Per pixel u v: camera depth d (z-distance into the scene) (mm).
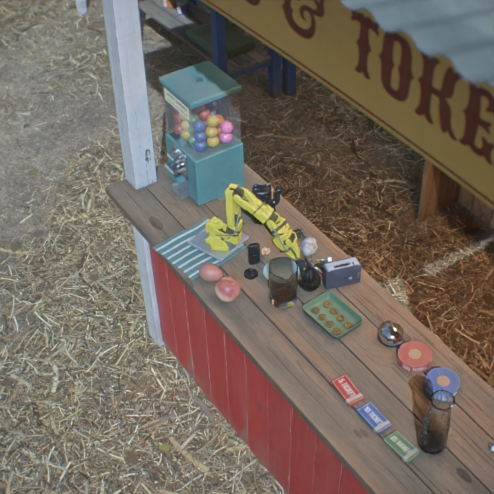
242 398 3182
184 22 5454
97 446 3423
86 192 4652
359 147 4875
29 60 5782
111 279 4145
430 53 1044
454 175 1506
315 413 2426
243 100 5273
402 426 2376
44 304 4032
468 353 3719
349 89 1684
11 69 5703
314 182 4649
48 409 3568
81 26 6120
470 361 3685
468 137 1430
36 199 4625
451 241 4266
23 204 4597
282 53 1846
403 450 2301
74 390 3643
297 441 2874
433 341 2608
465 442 2321
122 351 3804
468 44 1076
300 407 2444
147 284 3574
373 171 4707
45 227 4448
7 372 3723
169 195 3176
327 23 1652
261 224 3039
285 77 5225
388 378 2509
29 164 4867
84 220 4478
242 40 5110
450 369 2489
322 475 2803
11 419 3528
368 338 2629
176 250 2952
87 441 3442
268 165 4773
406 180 4641
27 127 5154
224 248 2916
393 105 1580
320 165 4759
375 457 2303
